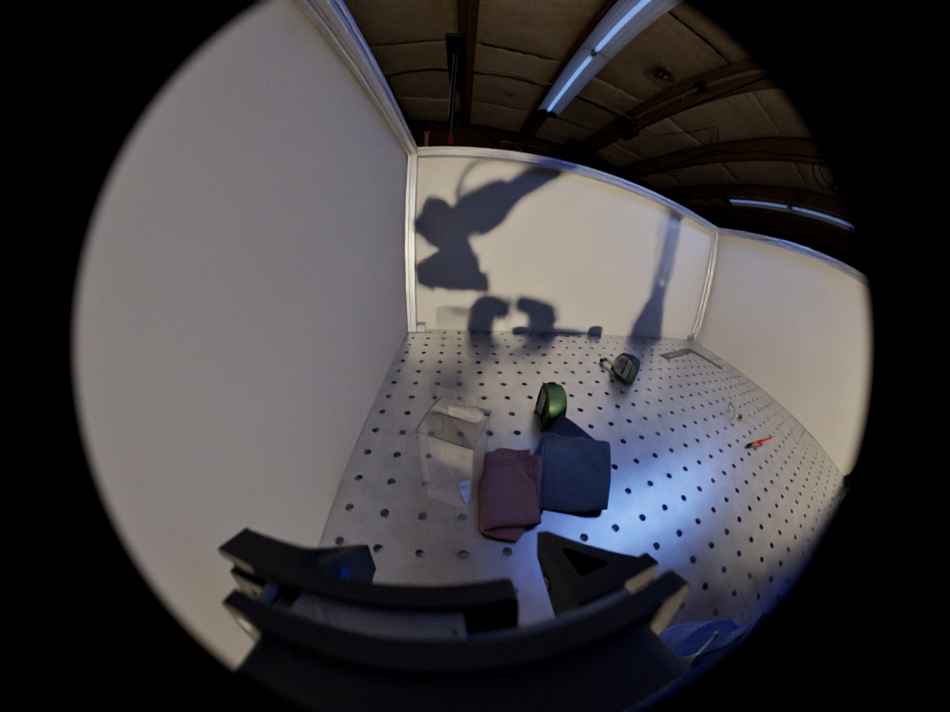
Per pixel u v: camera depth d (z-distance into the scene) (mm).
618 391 512
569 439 357
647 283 783
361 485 276
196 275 75
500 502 252
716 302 735
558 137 2597
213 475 78
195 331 79
